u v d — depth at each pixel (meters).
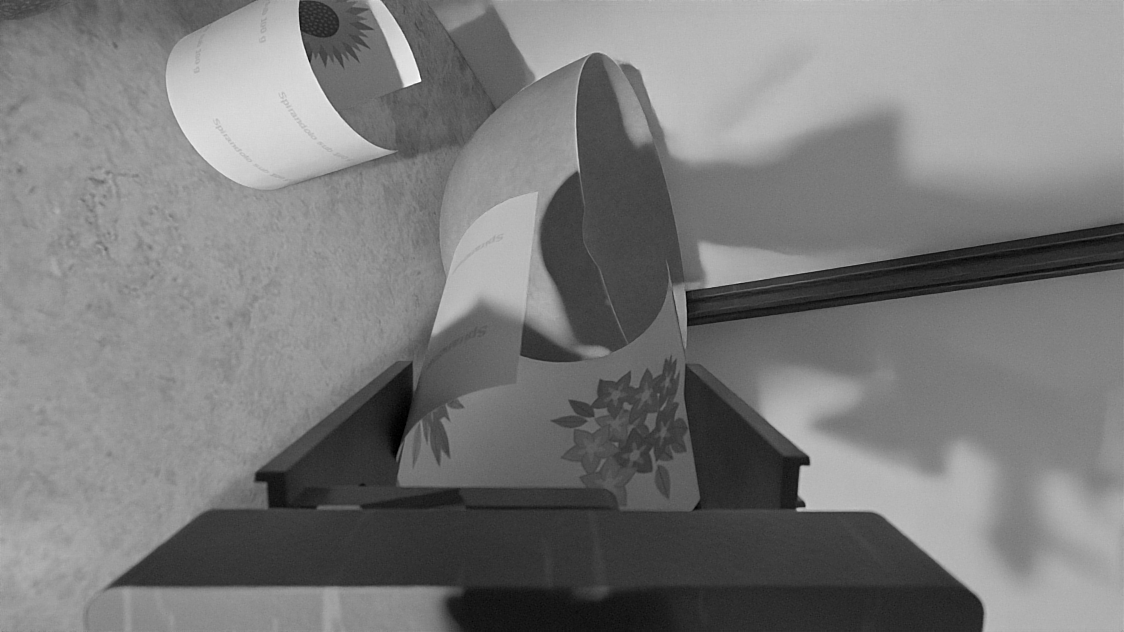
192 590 0.061
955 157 0.599
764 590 0.063
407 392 0.160
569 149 0.325
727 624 0.064
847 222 0.699
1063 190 0.627
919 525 0.635
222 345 0.280
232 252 0.292
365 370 0.367
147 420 0.244
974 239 0.709
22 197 0.215
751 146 0.607
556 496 0.092
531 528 0.075
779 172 0.636
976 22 0.473
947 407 0.680
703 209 0.699
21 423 0.206
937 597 0.064
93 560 0.220
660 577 0.064
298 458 0.092
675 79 0.543
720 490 0.132
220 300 0.282
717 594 0.063
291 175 0.296
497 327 0.145
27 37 0.223
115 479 0.230
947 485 0.643
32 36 0.225
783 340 0.803
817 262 0.774
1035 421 0.638
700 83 0.544
